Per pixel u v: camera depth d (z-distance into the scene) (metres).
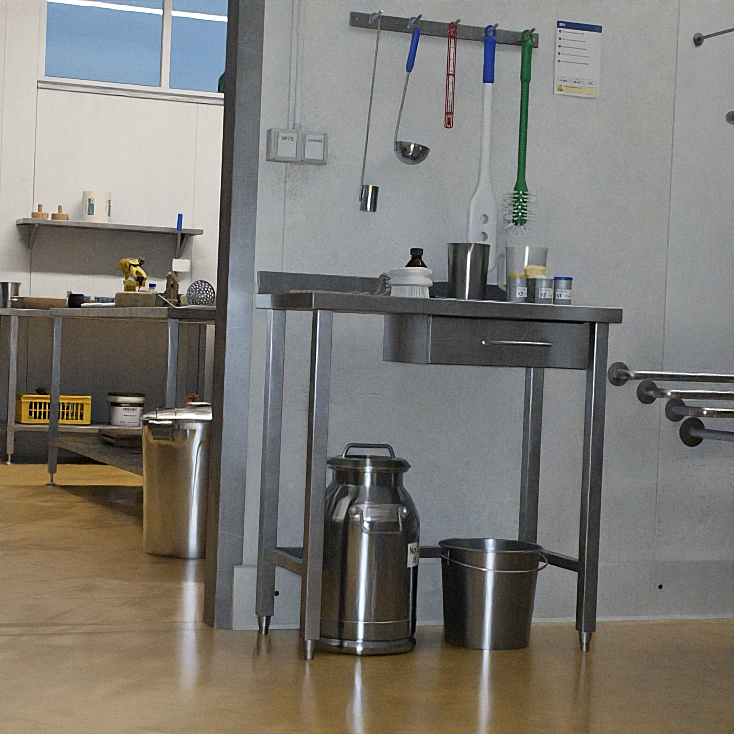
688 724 3.660
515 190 4.816
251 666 4.093
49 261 10.400
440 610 4.818
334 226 4.680
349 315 4.705
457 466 4.842
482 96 4.832
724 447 5.170
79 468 9.608
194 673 3.981
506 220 4.873
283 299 4.336
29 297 9.765
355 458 4.341
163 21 10.663
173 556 5.994
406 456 4.783
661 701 3.887
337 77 4.669
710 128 5.113
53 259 10.409
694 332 5.117
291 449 4.656
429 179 4.780
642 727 3.612
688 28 5.073
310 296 4.150
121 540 6.421
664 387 5.085
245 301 4.590
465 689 3.927
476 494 4.868
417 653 4.353
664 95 5.051
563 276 4.947
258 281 4.529
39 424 9.895
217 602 4.590
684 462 5.119
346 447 4.390
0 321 10.200
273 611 4.526
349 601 4.282
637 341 5.045
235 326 4.582
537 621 4.923
